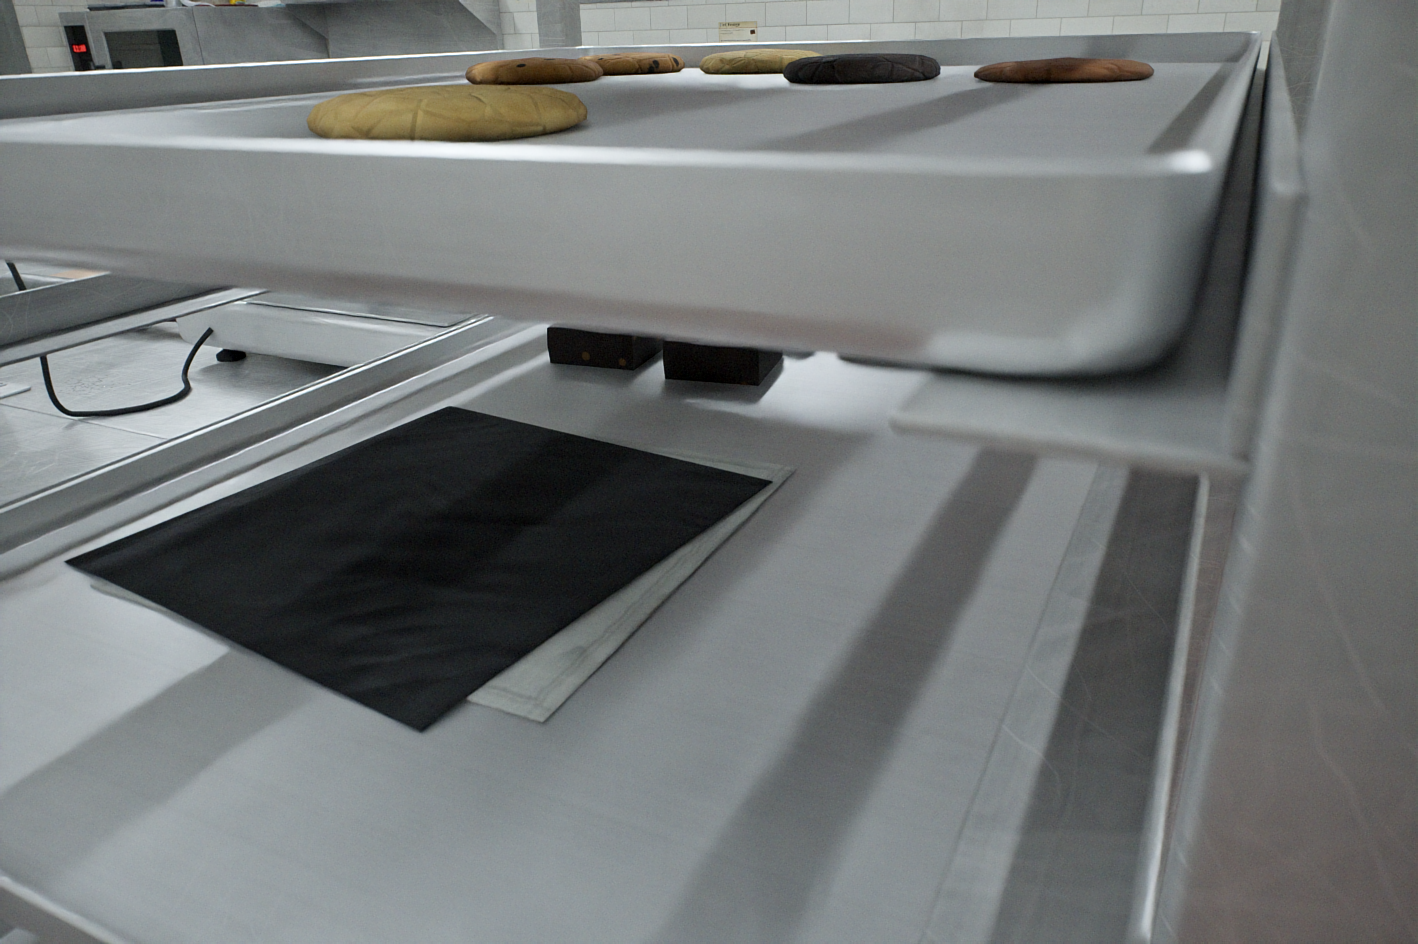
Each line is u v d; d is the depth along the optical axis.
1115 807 0.165
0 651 0.369
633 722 0.321
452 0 4.072
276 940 0.247
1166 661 0.202
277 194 0.121
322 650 0.360
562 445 0.532
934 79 0.506
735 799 0.288
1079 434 0.082
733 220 0.097
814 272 0.095
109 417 1.069
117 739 0.321
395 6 4.201
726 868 0.265
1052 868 0.154
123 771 0.306
